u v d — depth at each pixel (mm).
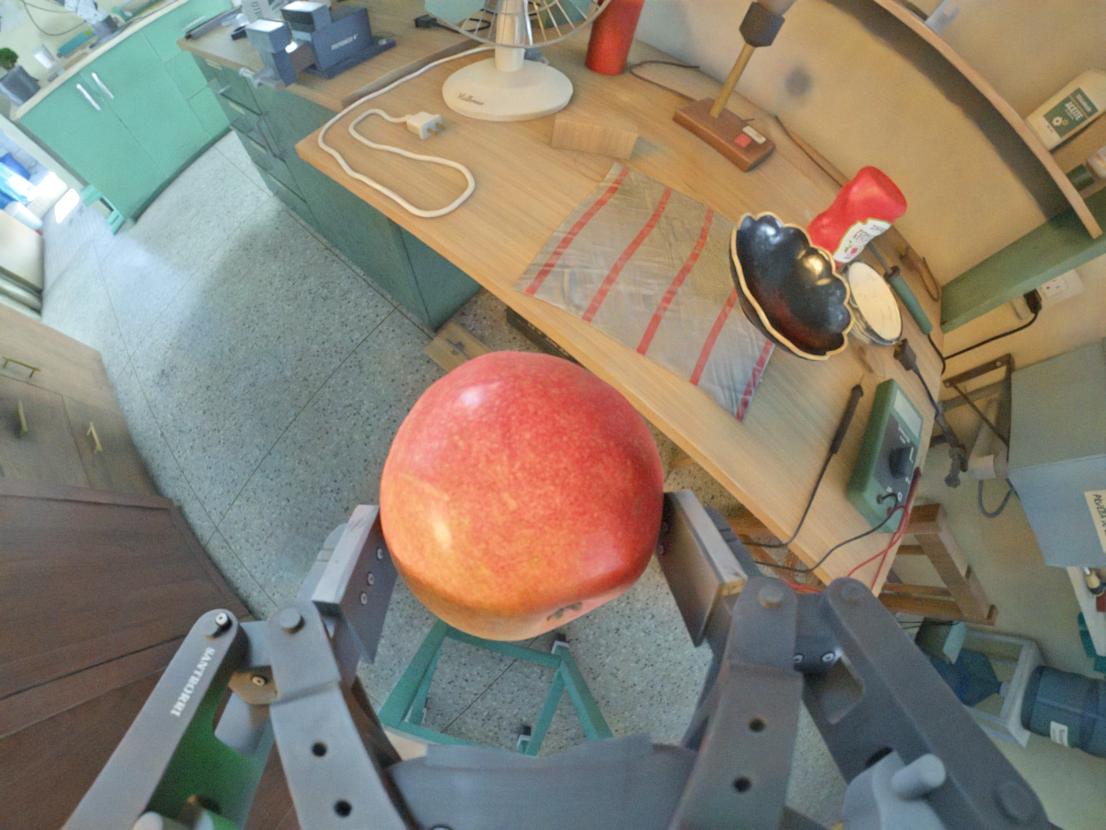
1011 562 562
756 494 297
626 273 327
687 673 1059
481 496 72
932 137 270
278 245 1241
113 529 570
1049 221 196
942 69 193
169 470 997
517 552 71
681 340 318
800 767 972
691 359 315
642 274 329
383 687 955
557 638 1003
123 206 1050
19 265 840
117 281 1115
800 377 327
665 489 1189
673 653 1073
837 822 881
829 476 309
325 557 80
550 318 311
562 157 356
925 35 151
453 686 985
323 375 1153
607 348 310
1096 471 169
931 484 732
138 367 1053
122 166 909
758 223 303
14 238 818
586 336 310
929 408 350
